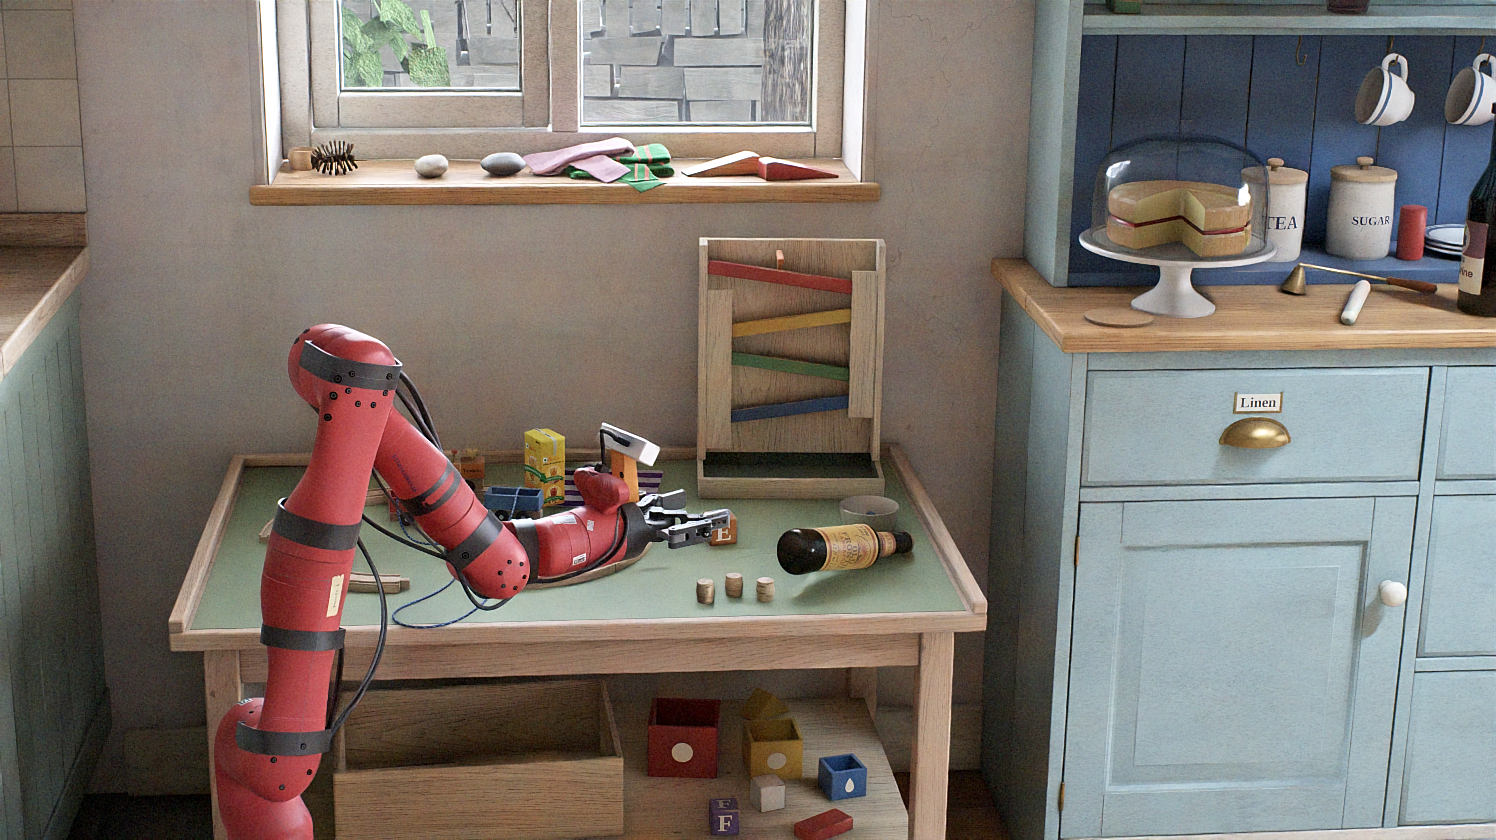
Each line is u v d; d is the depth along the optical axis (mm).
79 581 3350
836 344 3412
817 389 3432
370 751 3337
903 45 3392
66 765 3235
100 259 3364
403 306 3432
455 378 3473
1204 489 3150
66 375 3277
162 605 3532
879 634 2954
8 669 2880
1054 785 3261
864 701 3595
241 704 2419
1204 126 3463
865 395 3398
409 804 3076
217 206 3358
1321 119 3479
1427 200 3534
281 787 2371
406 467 2432
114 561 3503
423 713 3332
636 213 3426
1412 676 3269
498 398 3489
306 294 3411
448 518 2463
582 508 2626
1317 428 3140
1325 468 3159
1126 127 3451
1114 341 3052
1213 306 3176
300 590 2342
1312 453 3150
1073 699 3224
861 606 2932
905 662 2969
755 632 2886
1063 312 3159
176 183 3342
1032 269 3418
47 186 3313
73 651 3298
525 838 3118
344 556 2360
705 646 2934
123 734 3588
